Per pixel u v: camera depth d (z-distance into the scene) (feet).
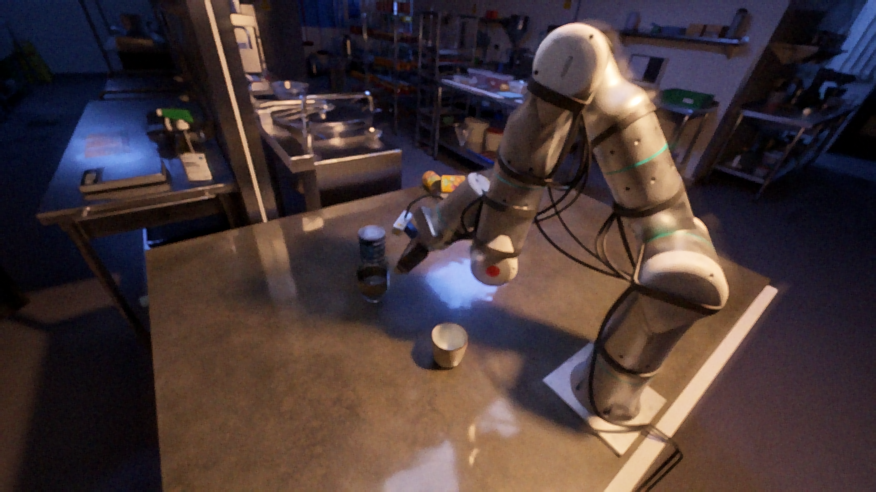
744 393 5.728
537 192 1.984
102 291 6.510
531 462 2.181
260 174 4.119
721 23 11.401
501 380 2.660
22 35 18.701
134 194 3.861
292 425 2.256
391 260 3.827
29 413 4.591
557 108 1.633
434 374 2.658
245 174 4.021
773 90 13.561
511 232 2.126
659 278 1.753
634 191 1.864
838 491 4.565
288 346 2.769
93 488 3.965
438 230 2.617
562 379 2.662
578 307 3.423
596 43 1.446
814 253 9.847
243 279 3.383
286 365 2.623
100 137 5.198
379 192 5.676
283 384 2.492
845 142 22.330
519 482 2.080
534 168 1.868
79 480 4.018
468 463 2.147
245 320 2.957
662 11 12.625
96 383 5.006
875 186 15.309
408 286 3.487
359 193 5.458
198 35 3.178
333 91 20.946
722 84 11.825
